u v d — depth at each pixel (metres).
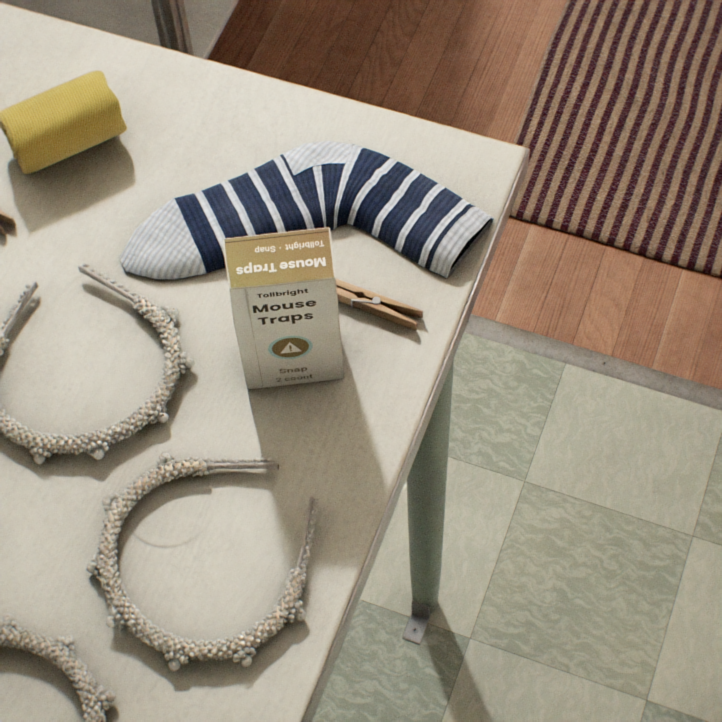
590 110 2.273
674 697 1.823
